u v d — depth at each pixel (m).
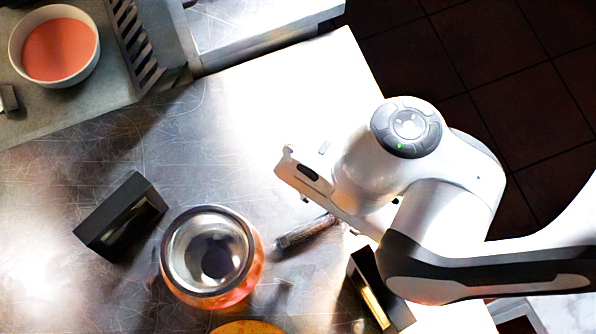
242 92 1.064
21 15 1.150
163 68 1.040
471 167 0.651
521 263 0.545
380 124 0.625
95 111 1.089
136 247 0.985
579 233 0.515
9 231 0.995
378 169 0.641
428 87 2.057
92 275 0.972
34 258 0.981
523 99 2.040
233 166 1.024
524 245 0.551
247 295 0.960
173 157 1.030
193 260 0.971
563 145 1.990
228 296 0.895
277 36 1.077
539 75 2.066
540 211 1.925
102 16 1.147
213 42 1.043
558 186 1.949
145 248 0.984
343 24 2.132
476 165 0.655
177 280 0.870
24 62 1.083
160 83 1.151
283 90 1.065
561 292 0.553
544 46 2.098
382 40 2.112
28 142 1.041
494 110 2.029
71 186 1.016
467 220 0.640
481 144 0.686
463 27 2.124
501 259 0.560
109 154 1.033
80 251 0.984
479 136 2.003
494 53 2.092
